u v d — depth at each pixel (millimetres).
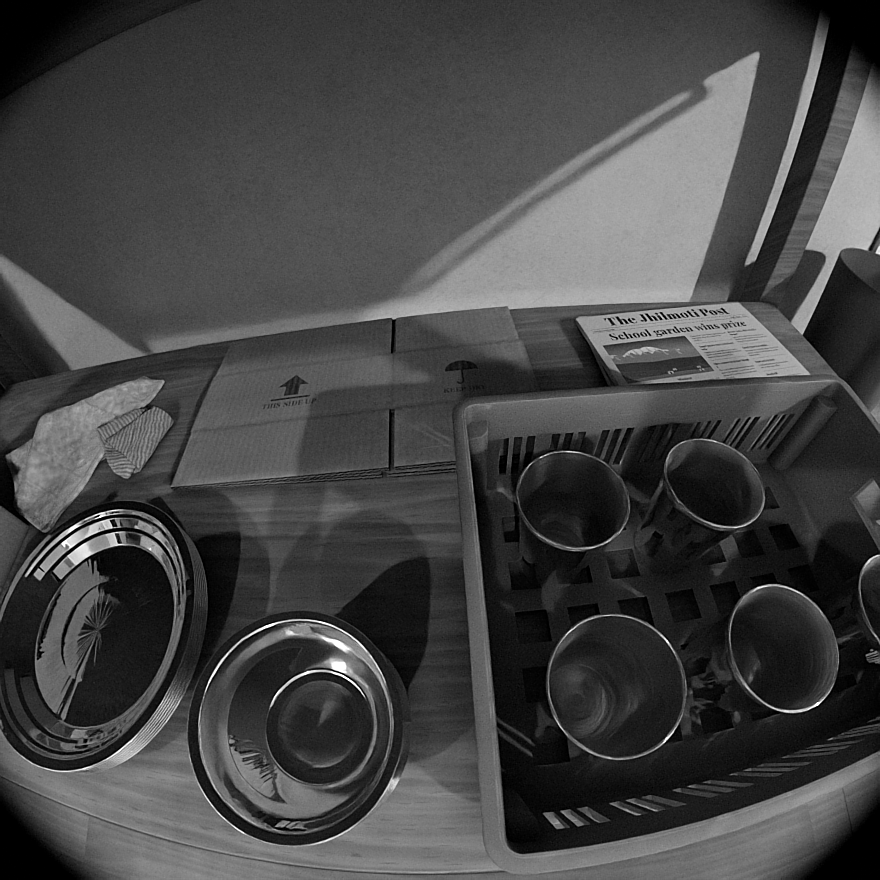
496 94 442
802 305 683
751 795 138
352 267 630
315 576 356
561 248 615
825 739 197
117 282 603
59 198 472
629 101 441
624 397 296
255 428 459
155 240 557
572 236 599
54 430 473
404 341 539
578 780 229
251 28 358
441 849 215
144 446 456
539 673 289
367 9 358
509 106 454
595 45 390
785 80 384
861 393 530
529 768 238
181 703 285
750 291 604
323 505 405
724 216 559
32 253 530
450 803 236
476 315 565
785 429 335
